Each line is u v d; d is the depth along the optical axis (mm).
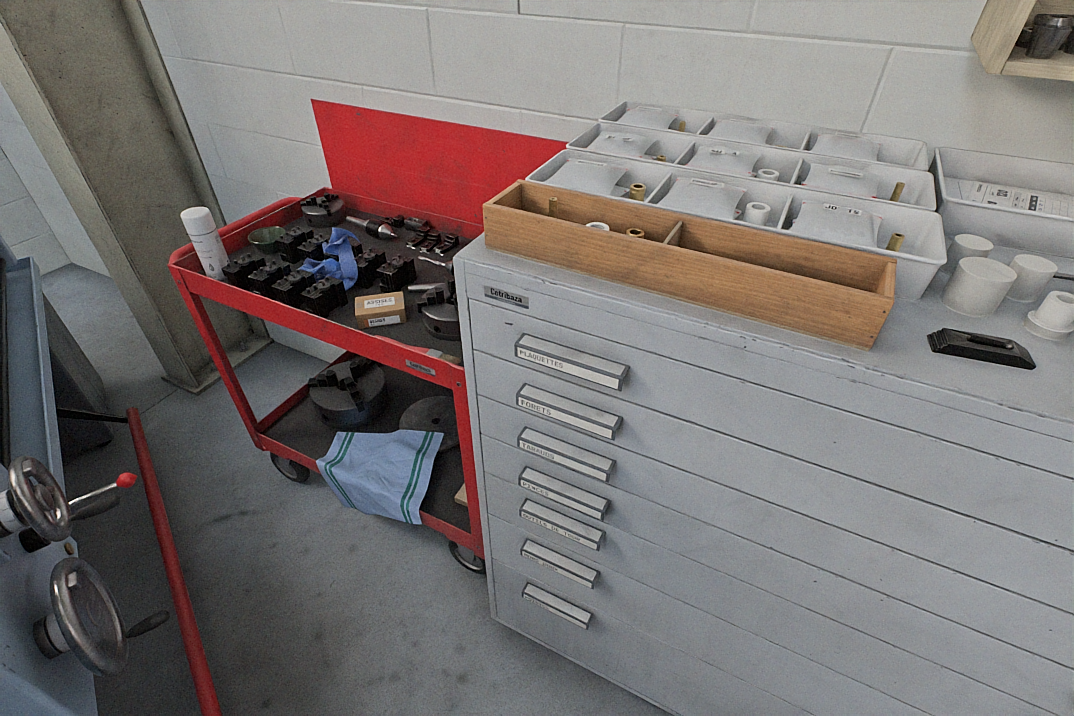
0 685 703
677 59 1138
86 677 890
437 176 1538
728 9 1050
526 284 778
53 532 788
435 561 1743
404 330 1271
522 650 1536
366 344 1200
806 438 708
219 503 1912
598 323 758
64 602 771
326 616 1610
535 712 1419
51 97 1688
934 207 787
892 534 733
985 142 987
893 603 804
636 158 937
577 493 985
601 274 750
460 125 1410
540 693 1453
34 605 838
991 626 745
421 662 1513
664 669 1246
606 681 1475
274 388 2360
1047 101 920
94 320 2743
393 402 1949
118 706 1432
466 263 808
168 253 2148
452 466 1729
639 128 1058
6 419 1305
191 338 2341
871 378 621
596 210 805
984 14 867
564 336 801
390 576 1705
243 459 2062
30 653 769
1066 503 600
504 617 1499
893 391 618
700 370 724
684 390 756
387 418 1889
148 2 1732
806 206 800
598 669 1411
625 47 1170
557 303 771
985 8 874
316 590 1671
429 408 1897
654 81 1183
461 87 1401
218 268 1421
